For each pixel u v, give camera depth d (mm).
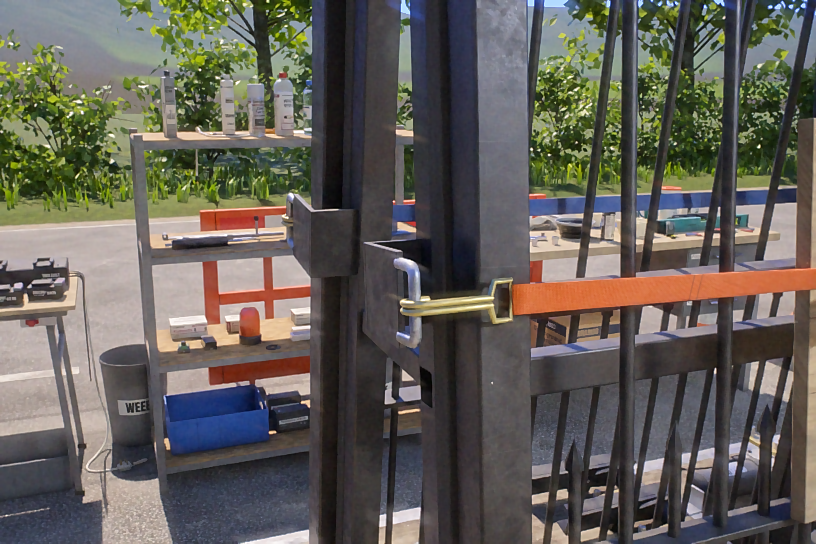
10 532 2812
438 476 709
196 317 3363
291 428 3376
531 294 628
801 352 756
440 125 647
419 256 710
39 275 3041
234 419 3200
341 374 994
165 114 2899
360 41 827
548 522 1275
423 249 706
